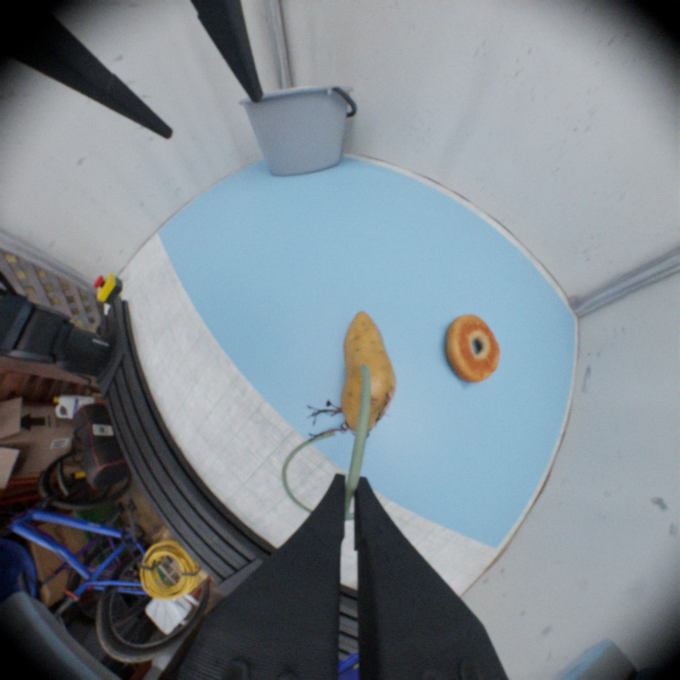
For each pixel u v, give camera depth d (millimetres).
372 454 198
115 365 166
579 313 262
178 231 315
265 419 207
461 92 119
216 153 303
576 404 195
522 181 201
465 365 199
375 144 363
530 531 122
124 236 242
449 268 272
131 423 149
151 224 304
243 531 144
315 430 205
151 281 269
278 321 239
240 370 221
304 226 290
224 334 233
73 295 316
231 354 226
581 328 255
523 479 174
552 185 153
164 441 168
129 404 157
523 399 214
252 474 186
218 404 208
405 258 273
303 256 269
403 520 172
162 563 328
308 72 173
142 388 189
